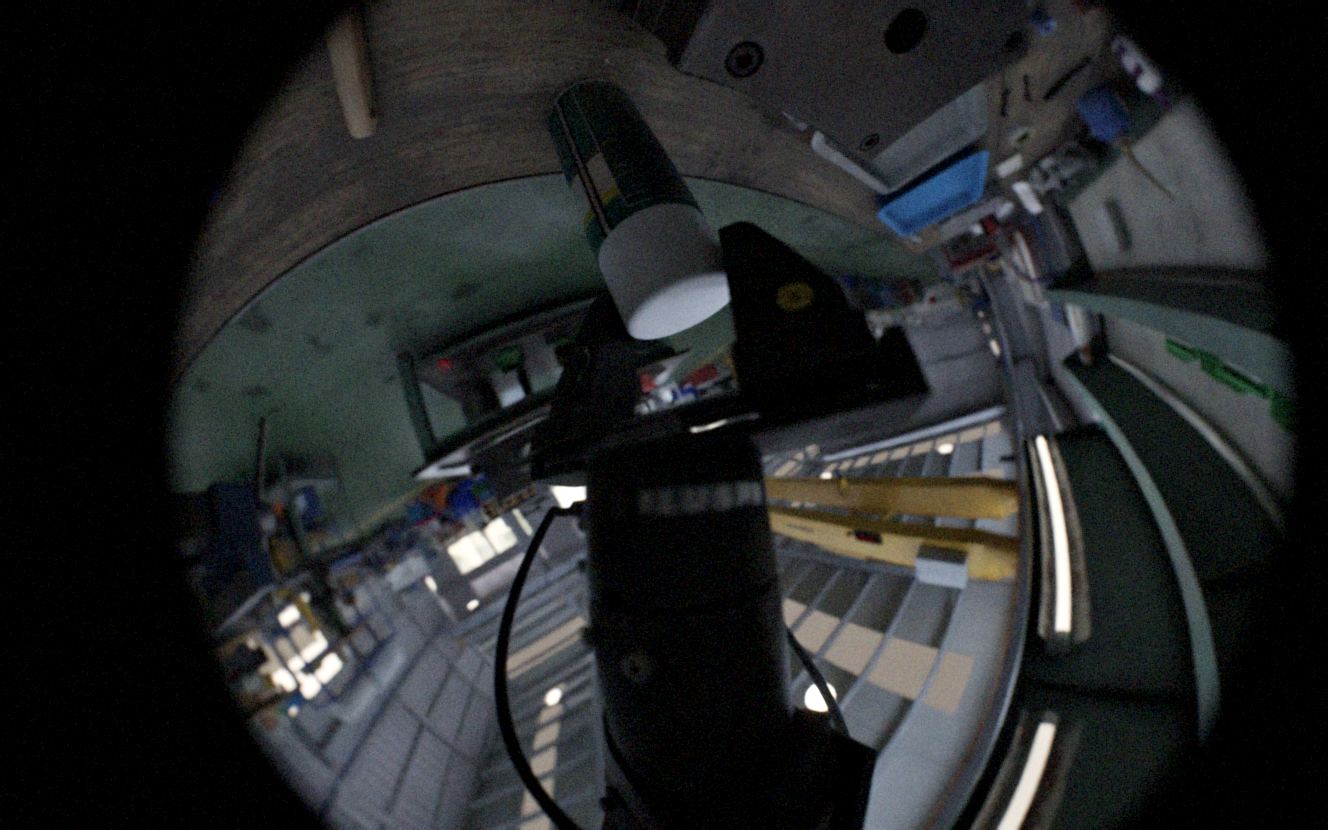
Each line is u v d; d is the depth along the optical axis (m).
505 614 0.057
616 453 0.054
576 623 8.994
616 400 0.101
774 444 0.070
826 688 0.085
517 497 5.239
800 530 5.759
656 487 0.050
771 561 0.059
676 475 0.051
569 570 7.839
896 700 2.308
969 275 2.190
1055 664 0.157
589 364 0.096
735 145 0.170
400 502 2.365
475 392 1.348
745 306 0.072
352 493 1.053
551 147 0.099
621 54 0.055
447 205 0.391
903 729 1.734
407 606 3.484
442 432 1.783
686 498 0.050
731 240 0.085
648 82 0.082
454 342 1.005
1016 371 1.940
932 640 2.897
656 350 1.585
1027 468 0.651
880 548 3.981
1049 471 0.505
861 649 3.653
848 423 0.059
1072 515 0.343
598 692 4.761
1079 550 0.265
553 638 8.192
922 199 0.355
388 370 0.714
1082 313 0.352
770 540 0.063
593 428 0.086
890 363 0.056
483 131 0.058
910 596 4.054
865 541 4.112
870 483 5.384
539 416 1.179
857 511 6.069
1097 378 0.337
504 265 0.827
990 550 2.312
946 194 0.339
